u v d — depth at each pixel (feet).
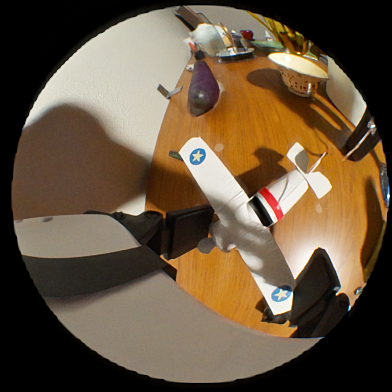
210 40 0.399
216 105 0.482
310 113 0.259
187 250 0.244
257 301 0.266
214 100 0.377
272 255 0.177
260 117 0.372
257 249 0.194
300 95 0.268
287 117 0.316
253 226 0.208
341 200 0.188
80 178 0.315
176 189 0.500
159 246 0.186
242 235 0.214
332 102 0.166
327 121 0.214
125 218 0.186
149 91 0.576
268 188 0.222
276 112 0.339
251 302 0.274
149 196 0.578
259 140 0.366
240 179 0.381
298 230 0.265
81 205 0.321
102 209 0.417
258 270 0.182
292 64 0.175
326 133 0.225
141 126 0.589
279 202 0.197
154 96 0.628
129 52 0.265
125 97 0.434
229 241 0.231
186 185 0.479
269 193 0.208
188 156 0.301
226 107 0.453
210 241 0.251
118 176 0.496
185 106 0.589
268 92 0.359
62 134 0.189
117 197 0.494
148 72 0.505
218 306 0.322
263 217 0.267
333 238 0.186
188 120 0.547
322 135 0.237
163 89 0.678
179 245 0.216
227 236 0.231
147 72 0.498
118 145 0.476
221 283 0.343
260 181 0.349
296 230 0.269
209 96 0.340
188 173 0.484
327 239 0.200
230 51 0.426
